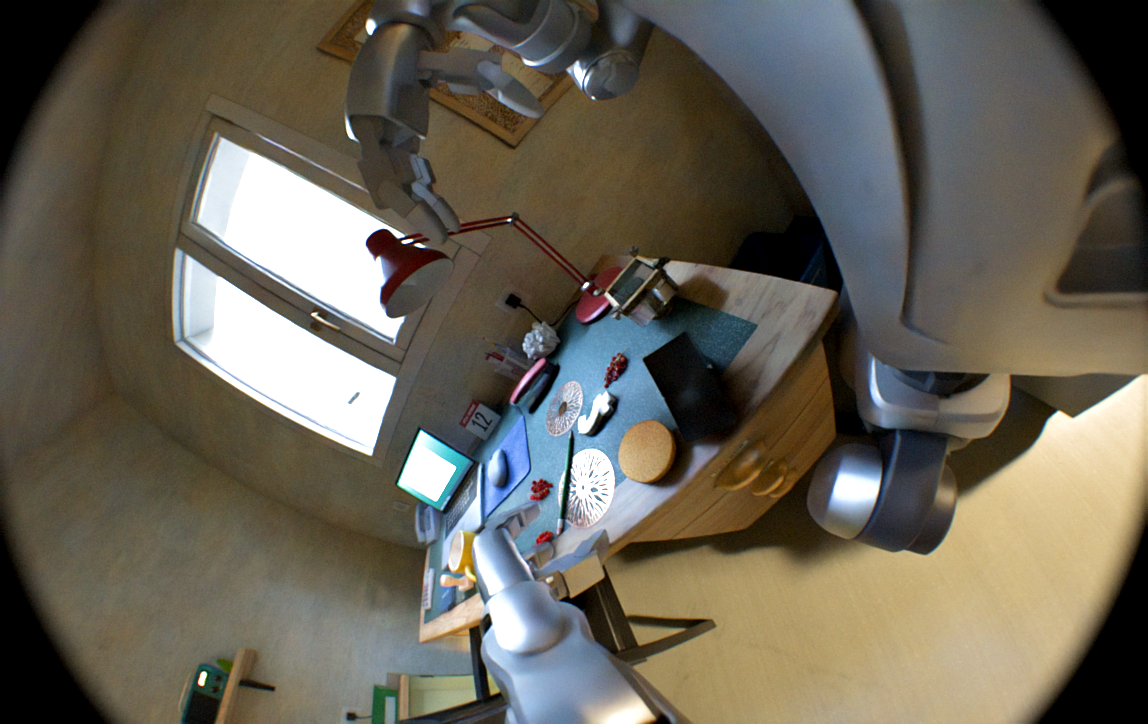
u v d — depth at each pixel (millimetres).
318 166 398
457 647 777
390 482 909
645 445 257
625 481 276
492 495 539
